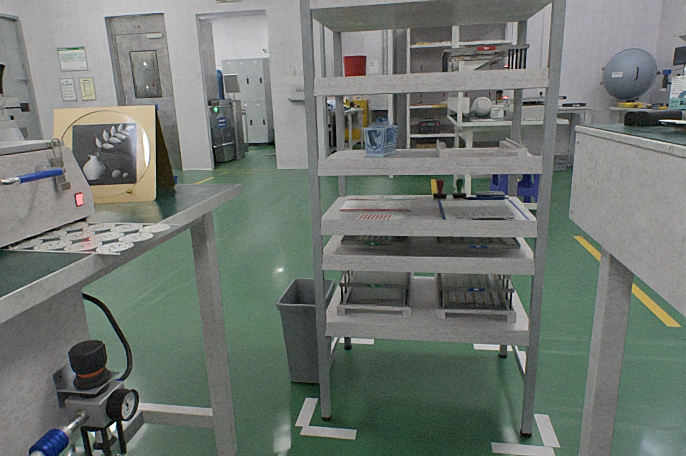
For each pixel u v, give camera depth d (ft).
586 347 5.896
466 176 10.999
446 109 20.447
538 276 3.992
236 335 6.521
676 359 5.566
